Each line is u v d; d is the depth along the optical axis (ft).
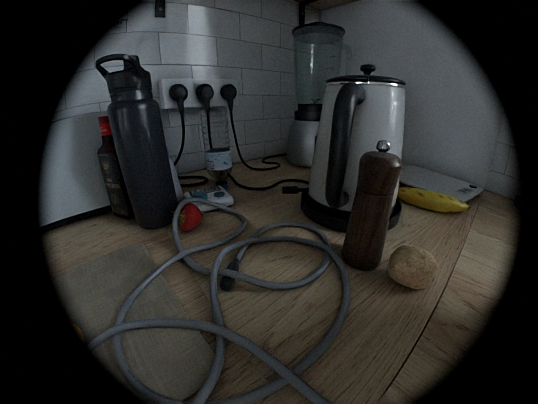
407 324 0.601
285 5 1.973
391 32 1.817
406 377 0.459
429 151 1.916
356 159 0.955
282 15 1.997
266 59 2.071
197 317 0.634
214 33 1.666
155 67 1.485
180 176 1.791
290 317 0.642
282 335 0.588
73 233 1.022
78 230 1.051
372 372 0.483
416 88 1.833
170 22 1.422
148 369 0.467
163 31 1.418
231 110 1.828
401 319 0.619
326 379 0.476
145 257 0.866
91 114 1.024
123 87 0.804
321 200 1.118
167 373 0.465
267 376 0.485
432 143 1.875
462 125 1.636
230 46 1.796
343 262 0.868
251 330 0.601
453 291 0.699
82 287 0.686
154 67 1.480
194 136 1.878
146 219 1.050
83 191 1.097
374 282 0.765
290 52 2.221
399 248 0.722
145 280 0.717
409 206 1.330
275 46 2.081
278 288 0.716
